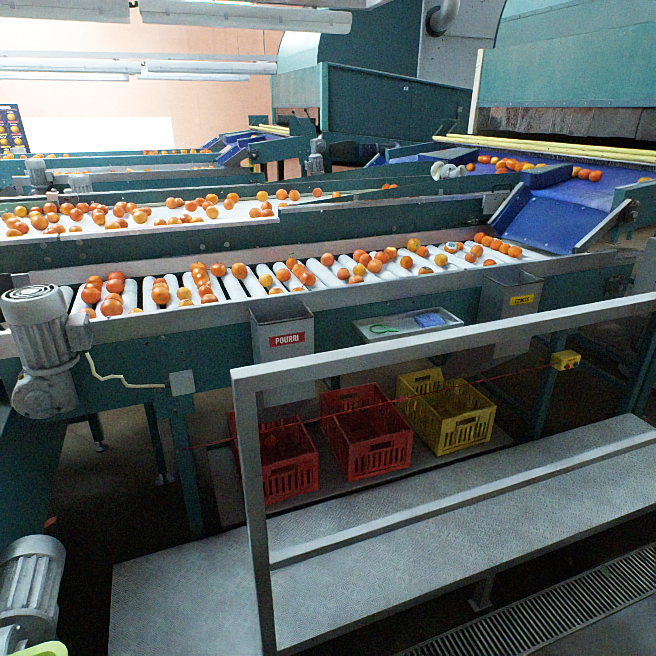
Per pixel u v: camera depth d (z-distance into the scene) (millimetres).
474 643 1615
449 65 4639
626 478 1967
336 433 2031
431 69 4591
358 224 2080
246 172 4175
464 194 2197
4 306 1052
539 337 3028
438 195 2360
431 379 2402
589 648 1580
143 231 1730
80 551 1927
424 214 2181
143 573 1567
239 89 6483
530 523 1755
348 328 1557
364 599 1484
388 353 958
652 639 1606
